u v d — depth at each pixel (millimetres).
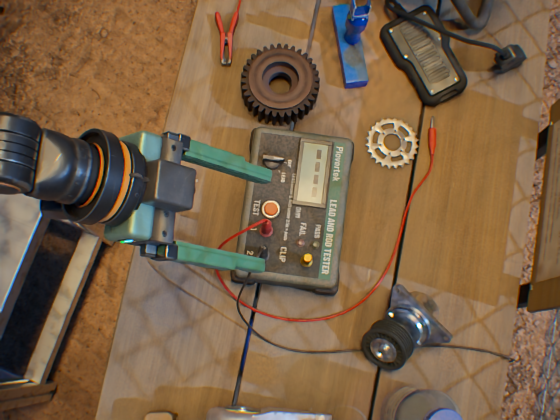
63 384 1445
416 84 934
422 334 827
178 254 547
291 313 883
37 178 464
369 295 889
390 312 841
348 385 867
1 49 1597
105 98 1581
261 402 858
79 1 1630
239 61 951
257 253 838
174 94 937
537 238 878
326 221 853
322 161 867
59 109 1571
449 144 938
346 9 948
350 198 917
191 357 866
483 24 951
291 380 865
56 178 467
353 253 902
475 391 871
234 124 932
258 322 879
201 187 912
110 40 1611
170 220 533
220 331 874
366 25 892
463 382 873
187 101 936
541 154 987
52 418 1429
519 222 919
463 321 889
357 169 925
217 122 931
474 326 888
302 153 867
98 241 1379
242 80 901
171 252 541
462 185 927
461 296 896
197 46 953
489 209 921
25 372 1312
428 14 934
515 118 950
